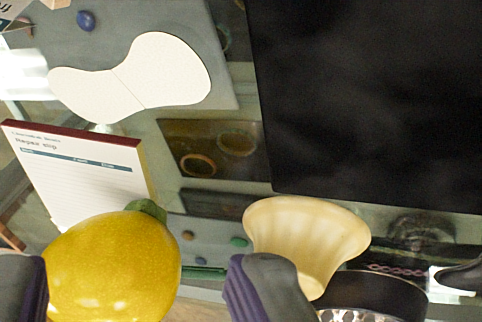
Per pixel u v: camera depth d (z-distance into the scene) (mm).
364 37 185
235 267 99
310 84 211
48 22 509
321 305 326
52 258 253
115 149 292
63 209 378
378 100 207
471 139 208
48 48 542
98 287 240
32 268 88
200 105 547
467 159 218
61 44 531
